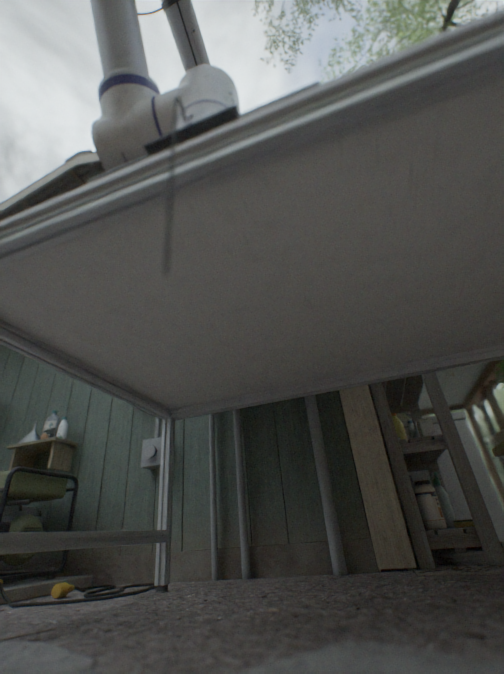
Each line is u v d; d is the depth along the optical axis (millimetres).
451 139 650
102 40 857
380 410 1854
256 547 1717
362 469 1719
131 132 804
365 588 1147
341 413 1893
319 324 1198
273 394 1698
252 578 1662
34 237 722
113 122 813
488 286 1071
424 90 537
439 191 750
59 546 1052
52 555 2055
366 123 565
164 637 740
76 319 1073
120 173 671
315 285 1007
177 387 1598
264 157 604
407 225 829
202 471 1996
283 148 594
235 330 1195
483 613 732
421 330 1285
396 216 803
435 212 801
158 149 686
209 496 1918
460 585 1068
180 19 1008
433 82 520
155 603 1177
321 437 1804
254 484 1869
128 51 849
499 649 525
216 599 1161
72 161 3693
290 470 1844
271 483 1843
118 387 1504
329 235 840
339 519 1668
